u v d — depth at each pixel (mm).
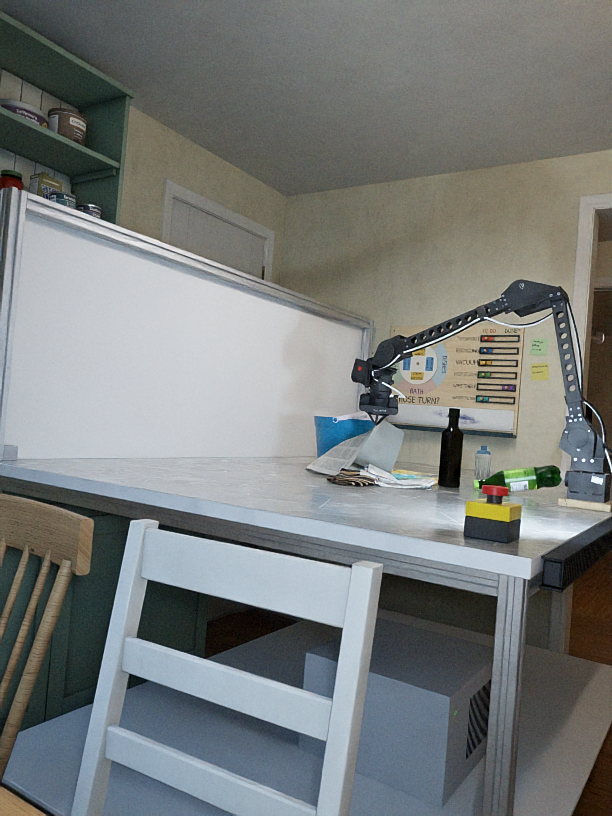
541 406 2881
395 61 2251
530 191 2968
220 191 3244
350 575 813
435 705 1488
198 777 855
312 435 2817
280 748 1672
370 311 3375
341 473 1735
